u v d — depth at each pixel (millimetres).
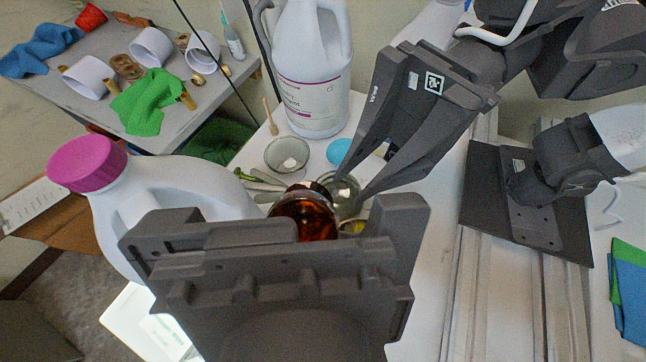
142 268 83
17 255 1247
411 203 87
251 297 69
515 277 379
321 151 522
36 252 1316
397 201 89
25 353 1000
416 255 102
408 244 97
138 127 692
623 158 252
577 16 154
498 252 399
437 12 287
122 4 1007
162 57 820
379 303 77
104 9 1104
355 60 693
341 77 410
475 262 361
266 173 499
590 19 155
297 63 371
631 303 340
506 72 184
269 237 75
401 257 102
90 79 719
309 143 535
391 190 466
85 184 153
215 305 70
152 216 85
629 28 155
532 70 208
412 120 194
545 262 360
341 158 457
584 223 372
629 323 331
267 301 71
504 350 332
